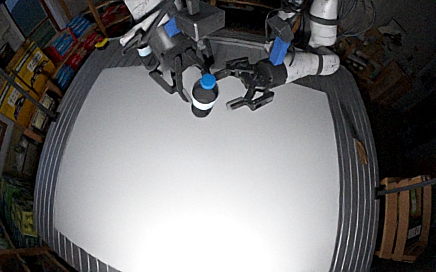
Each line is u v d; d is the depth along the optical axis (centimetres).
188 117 51.6
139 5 14.6
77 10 75.9
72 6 65.2
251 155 48.0
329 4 17.4
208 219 40.3
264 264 35.4
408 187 26.2
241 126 51.5
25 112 42.9
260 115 53.5
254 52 67.0
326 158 49.0
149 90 55.1
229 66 34.0
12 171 38.9
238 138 49.8
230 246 37.6
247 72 32.8
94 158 43.7
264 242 38.2
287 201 43.1
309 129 52.9
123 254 33.0
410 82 107.6
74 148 44.1
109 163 43.7
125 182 42.1
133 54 64.0
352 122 56.6
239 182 44.8
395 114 189.3
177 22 13.2
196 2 10.9
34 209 29.4
